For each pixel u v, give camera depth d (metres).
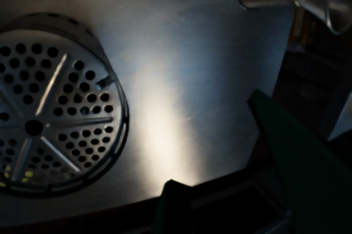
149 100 0.196
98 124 0.105
